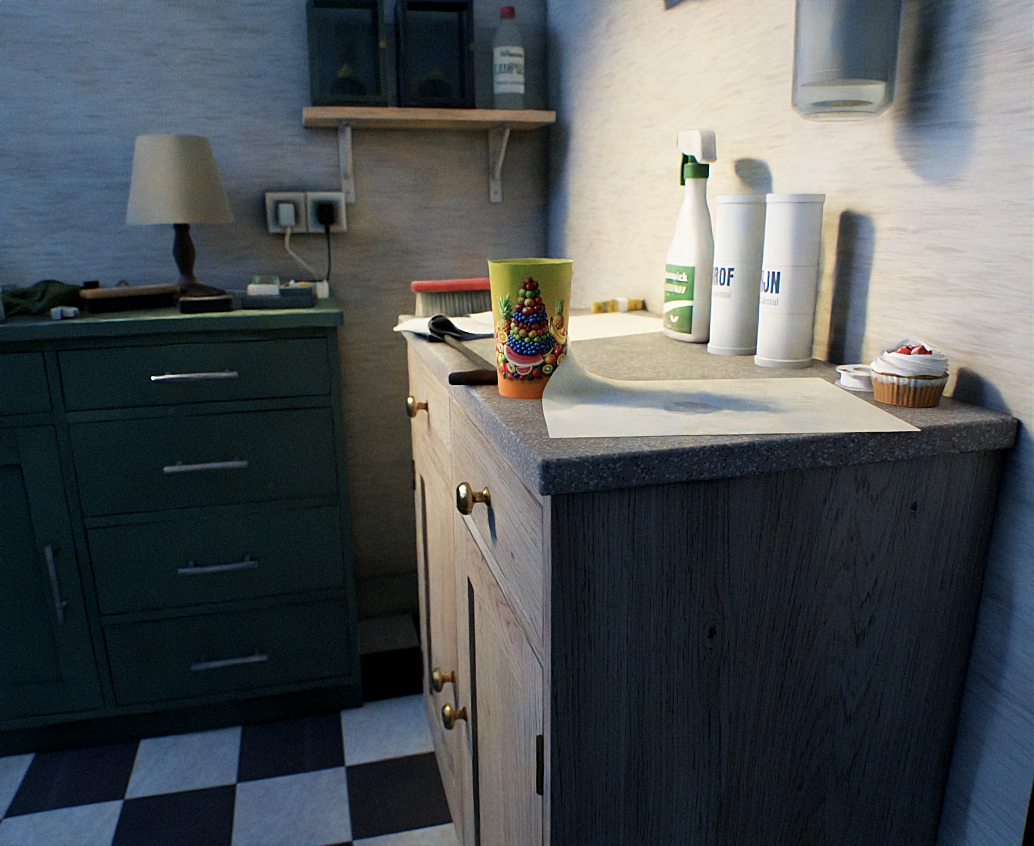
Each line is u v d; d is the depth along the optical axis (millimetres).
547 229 1959
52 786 1480
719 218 953
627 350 1020
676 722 680
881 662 723
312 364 1488
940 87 733
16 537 1440
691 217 1047
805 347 892
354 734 1641
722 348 978
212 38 1679
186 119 1707
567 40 1715
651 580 637
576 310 1434
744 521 645
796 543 664
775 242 869
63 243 1707
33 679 1513
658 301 1373
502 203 1922
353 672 1671
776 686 698
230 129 1734
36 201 1673
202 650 1576
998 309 693
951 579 719
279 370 1476
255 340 1454
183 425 1458
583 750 663
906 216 794
